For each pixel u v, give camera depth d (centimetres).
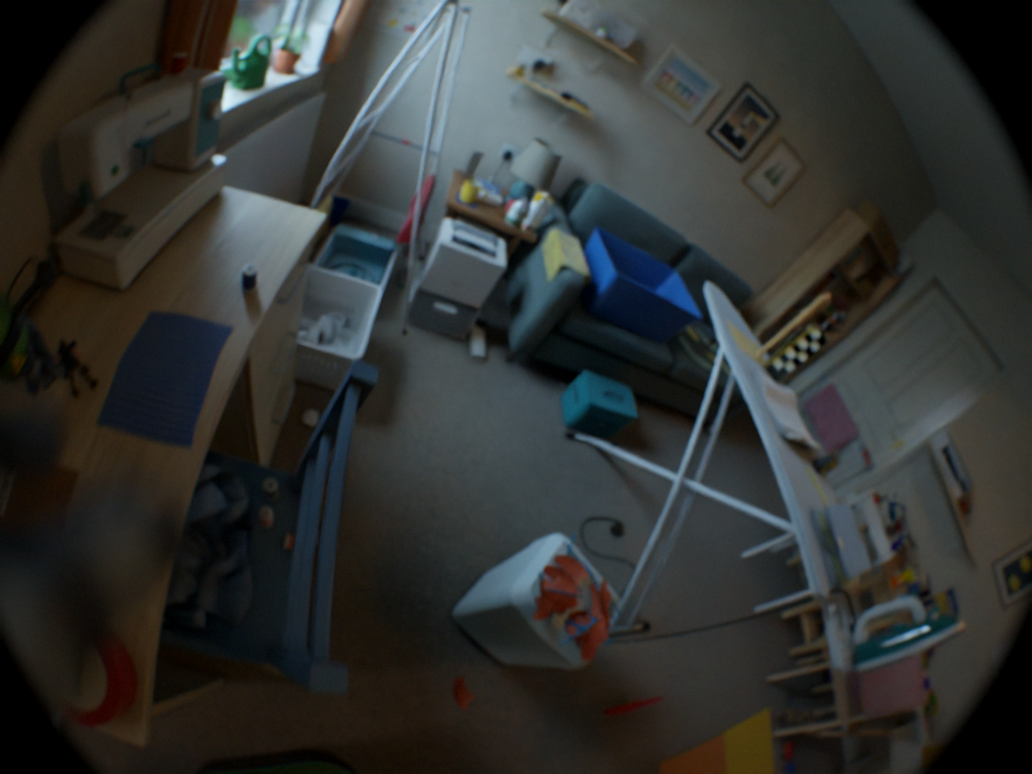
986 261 127.5
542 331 167.5
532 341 172.1
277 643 52.3
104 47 23.3
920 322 189.2
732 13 109.5
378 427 138.4
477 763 83.5
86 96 26.5
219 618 49.3
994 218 94.6
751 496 232.4
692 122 161.5
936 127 95.7
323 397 133.9
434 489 135.1
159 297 47.3
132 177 45.9
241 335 52.4
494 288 223.1
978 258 134.0
